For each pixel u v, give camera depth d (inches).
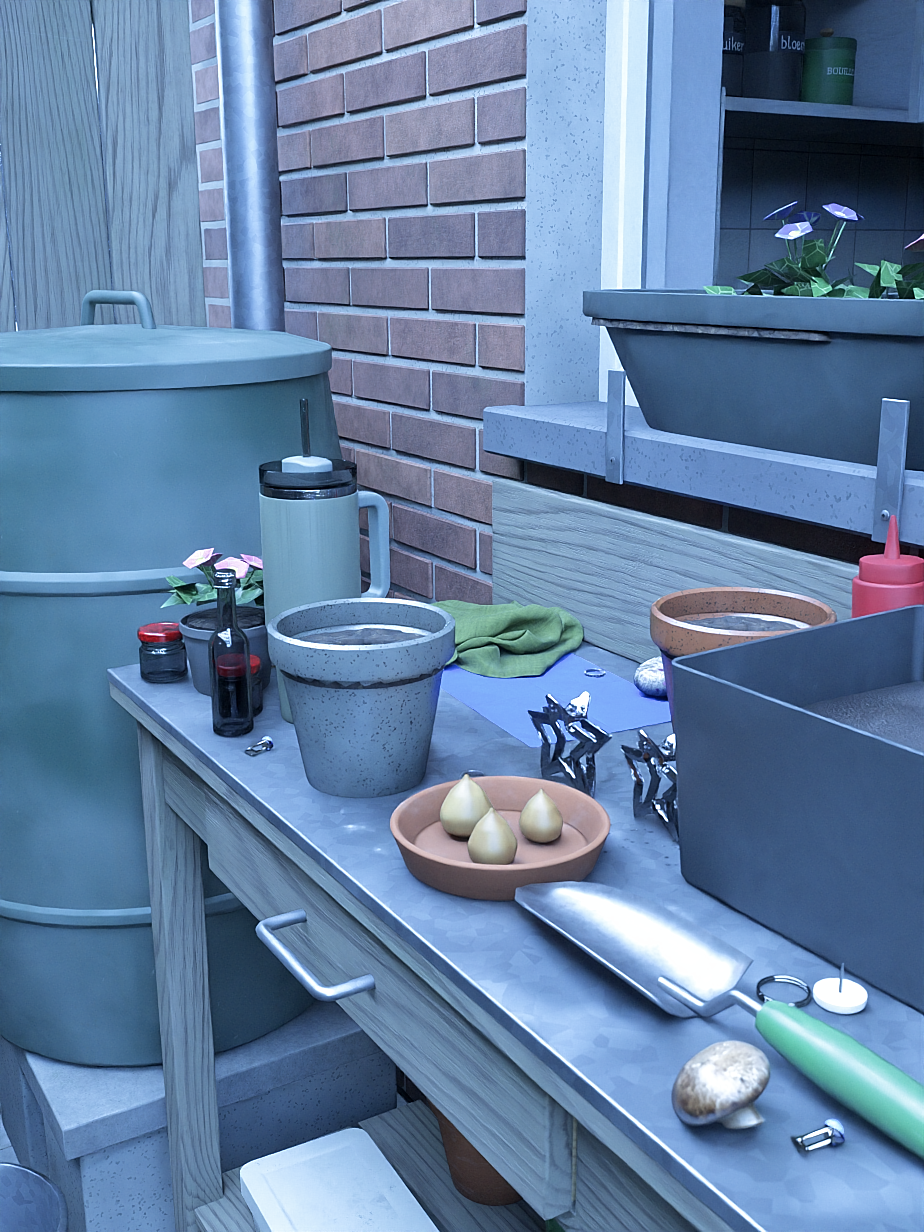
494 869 32.10
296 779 40.57
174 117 72.34
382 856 35.30
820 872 29.33
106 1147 58.34
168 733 46.04
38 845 56.47
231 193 73.53
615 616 52.71
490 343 60.14
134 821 56.05
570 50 55.96
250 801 39.72
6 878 57.56
